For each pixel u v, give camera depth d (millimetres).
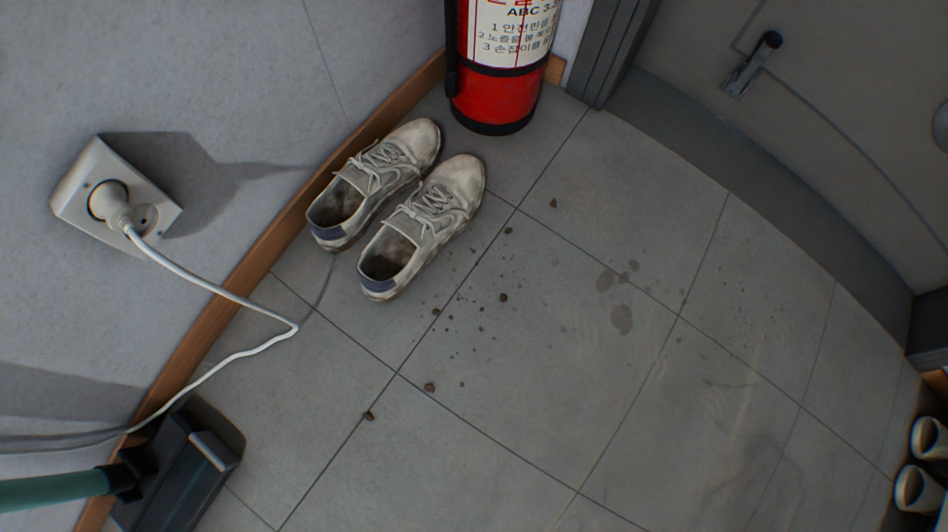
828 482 455
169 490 451
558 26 569
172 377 467
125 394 397
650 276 570
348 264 570
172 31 238
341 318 545
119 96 230
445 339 538
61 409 295
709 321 549
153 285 373
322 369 522
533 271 570
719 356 532
